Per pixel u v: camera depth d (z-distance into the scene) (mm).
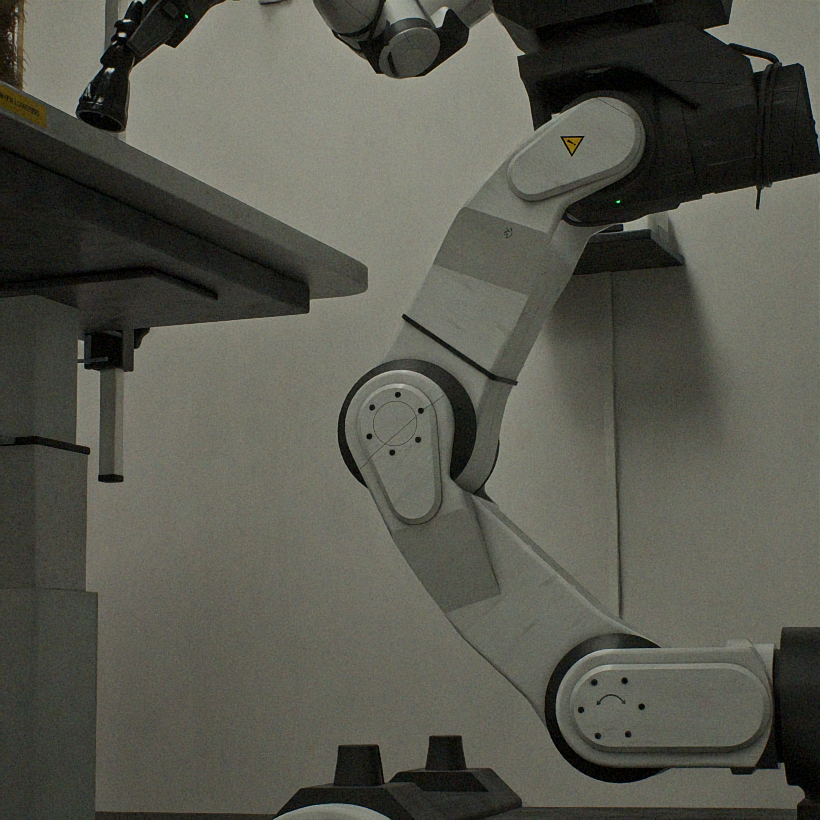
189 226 2149
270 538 3144
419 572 1943
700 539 2886
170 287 2247
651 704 1839
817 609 2810
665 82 1957
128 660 3210
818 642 1862
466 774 2098
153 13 2028
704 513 2889
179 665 3175
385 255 3134
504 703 2964
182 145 3300
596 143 1940
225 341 3221
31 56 3436
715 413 2902
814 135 1933
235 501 3176
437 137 3128
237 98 3272
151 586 3213
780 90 1937
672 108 1962
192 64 3313
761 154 1946
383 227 3142
